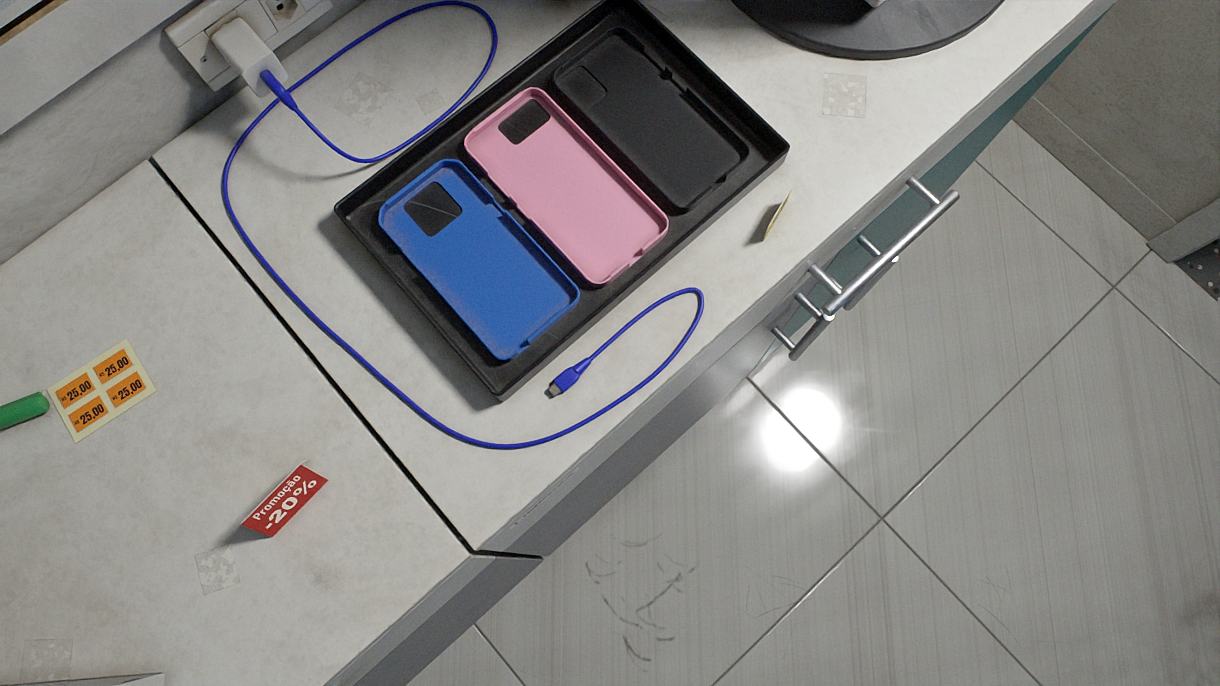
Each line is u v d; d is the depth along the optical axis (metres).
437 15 0.706
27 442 0.611
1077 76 1.370
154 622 0.578
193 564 0.588
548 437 0.608
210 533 0.594
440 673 1.298
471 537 0.593
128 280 0.644
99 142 0.629
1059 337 1.441
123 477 0.604
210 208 0.660
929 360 1.430
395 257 0.645
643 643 1.309
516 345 0.624
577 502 0.889
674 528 1.356
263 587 0.584
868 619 1.319
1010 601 1.326
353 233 0.628
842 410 1.407
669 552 1.346
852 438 1.394
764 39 0.700
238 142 0.671
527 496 0.601
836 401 1.411
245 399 0.619
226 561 0.589
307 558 0.589
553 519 0.841
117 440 0.611
